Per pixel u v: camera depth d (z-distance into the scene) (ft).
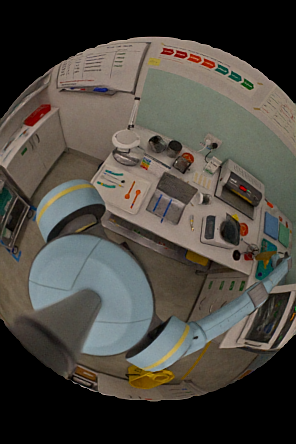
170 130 3.815
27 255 4.929
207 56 1.353
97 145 5.466
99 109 3.799
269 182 3.684
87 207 1.276
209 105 2.681
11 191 3.818
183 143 4.055
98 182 3.247
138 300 0.987
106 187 3.309
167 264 6.030
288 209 4.010
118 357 4.456
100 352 0.805
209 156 4.071
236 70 1.396
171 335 1.042
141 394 2.317
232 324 1.337
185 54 1.520
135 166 3.599
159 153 3.840
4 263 4.407
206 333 1.238
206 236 3.242
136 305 0.967
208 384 4.024
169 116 3.408
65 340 0.215
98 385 2.254
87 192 1.301
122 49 1.524
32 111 3.525
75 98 3.439
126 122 4.062
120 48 1.467
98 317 0.863
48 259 0.927
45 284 0.842
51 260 0.911
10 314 3.499
